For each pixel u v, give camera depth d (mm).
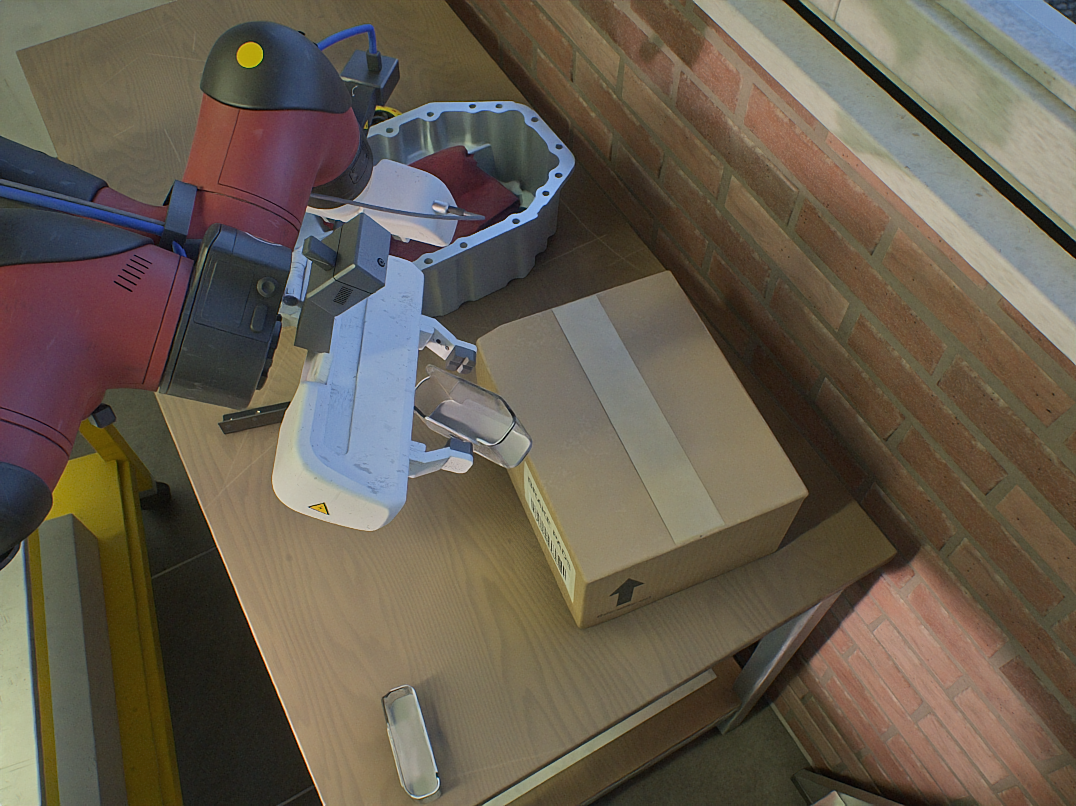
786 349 1090
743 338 1171
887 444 993
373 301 625
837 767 1508
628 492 823
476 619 906
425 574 931
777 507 818
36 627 1074
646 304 933
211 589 1761
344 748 843
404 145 1129
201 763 1596
